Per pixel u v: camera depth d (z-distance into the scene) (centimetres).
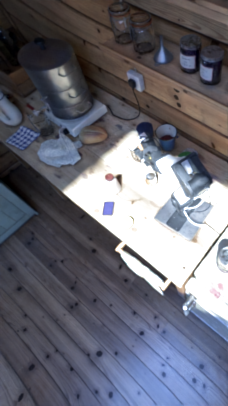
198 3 63.2
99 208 123.5
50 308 177.2
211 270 103.2
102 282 184.8
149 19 90.4
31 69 114.4
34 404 155.0
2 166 224.9
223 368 158.2
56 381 158.2
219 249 107.3
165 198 125.2
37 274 188.6
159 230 117.3
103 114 151.4
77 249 197.0
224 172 131.7
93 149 141.0
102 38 129.0
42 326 172.0
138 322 171.8
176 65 95.0
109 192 127.7
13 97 162.8
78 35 140.7
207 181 82.9
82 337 168.2
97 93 162.7
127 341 166.5
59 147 135.3
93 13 120.2
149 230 117.4
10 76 150.8
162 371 158.2
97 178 131.8
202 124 128.7
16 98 162.4
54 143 137.1
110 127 148.5
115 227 118.6
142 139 111.0
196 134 137.3
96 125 140.0
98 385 156.1
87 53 147.9
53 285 184.5
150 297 179.1
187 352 162.7
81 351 164.5
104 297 179.9
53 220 209.2
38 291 182.8
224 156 136.2
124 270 188.5
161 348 164.2
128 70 134.8
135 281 184.5
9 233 196.1
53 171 134.6
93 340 167.2
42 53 116.2
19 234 204.0
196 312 150.4
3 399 157.6
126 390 154.4
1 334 171.3
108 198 126.0
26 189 224.1
